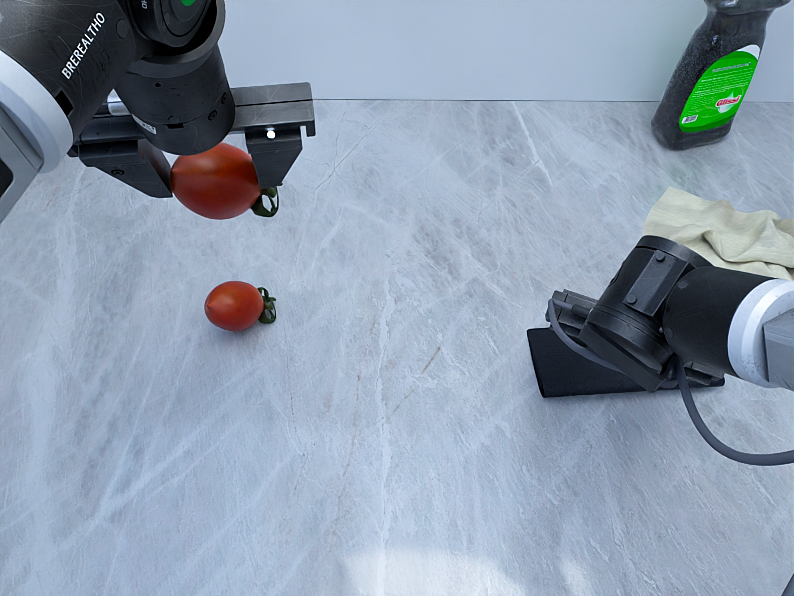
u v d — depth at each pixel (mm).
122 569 571
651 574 564
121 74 240
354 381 690
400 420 660
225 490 616
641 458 632
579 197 867
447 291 767
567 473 623
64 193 882
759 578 561
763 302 322
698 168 901
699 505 602
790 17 890
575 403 671
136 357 712
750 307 325
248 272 789
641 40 922
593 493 610
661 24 902
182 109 323
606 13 892
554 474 622
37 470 631
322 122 976
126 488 618
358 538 586
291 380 692
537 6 887
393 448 641
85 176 904
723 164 906
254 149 395
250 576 567
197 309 754
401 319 741
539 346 703
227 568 571
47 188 889
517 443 643
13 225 844
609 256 799
